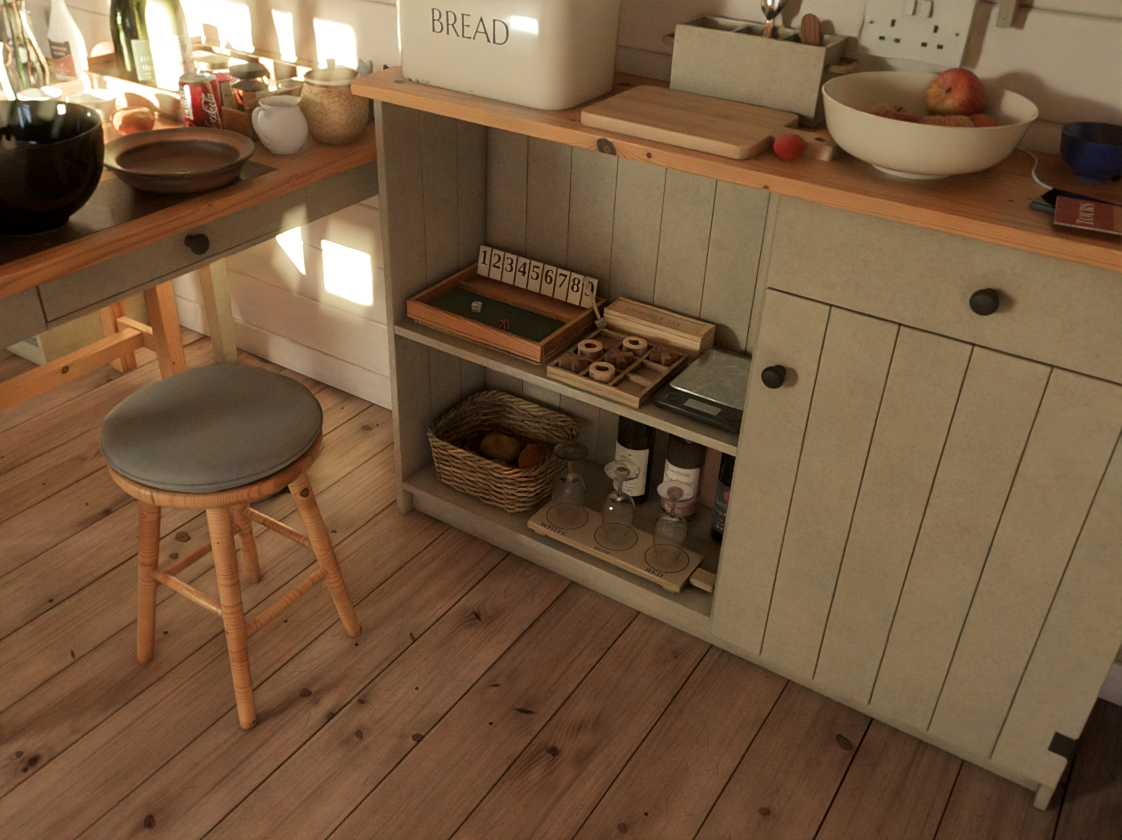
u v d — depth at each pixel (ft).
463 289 6.566
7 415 7.935
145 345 8.215
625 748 5.450
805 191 4.328
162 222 4.967
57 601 6.231
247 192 5.360
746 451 5.151
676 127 4.684
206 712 5.553
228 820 4.998
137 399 5.177
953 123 4.236
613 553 6.209
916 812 5.187
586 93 5.174
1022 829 5.129
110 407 8.085
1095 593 4.473
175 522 6.908
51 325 4.830
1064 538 4.437
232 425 4.996
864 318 4.488
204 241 5.297
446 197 6.301
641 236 6.145
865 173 4.433
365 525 6.955
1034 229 3.940
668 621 6.236
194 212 5.111
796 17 5.126
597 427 7.021
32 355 8.583
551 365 5.764
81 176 4.613
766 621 5.588
